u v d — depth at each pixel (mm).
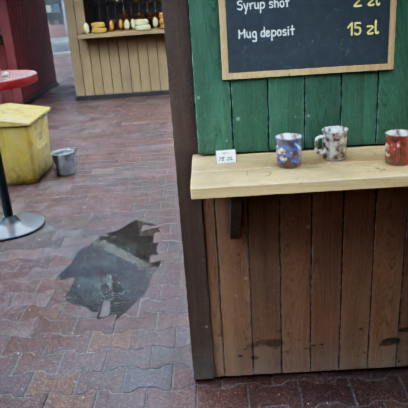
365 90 1756
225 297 2078
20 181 4787
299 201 1940
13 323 2701
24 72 3643
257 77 1732
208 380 2211
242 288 2064
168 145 5714
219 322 2118
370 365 2185
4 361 2415
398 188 1920
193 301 2070
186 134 1843
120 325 2627
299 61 1713
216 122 1794
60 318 2718
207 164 1750
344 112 1781
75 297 2905
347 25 1674
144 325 2614
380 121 1790
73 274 3153
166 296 2854
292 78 1742
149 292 2905
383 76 1739
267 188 1546
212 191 1550
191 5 1667
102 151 5666
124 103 8167
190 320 2100
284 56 1708
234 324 2120
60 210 4136
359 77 1741
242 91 1758
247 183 1553
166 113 7267
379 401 2031
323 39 1689
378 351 2161
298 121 1791
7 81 3289
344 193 1930
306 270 2036
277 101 1768
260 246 2003
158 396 2140
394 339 2140
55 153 5030
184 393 2147
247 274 2042
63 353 2447
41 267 3260
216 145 1822
